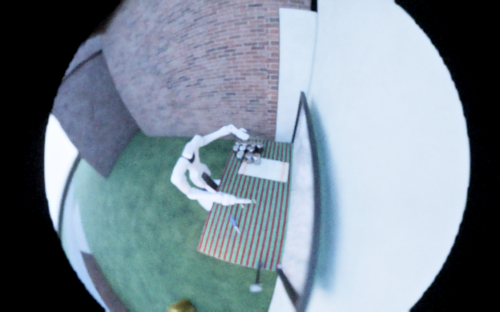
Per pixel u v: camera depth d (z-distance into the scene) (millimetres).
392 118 190
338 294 200
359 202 337
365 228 261
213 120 2626
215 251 995
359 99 357
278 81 1298
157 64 1398
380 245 165
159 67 1469
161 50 1151
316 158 596
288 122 1796
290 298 317
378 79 208
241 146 1598
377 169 268
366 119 328
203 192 1104
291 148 1743
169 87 1918
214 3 572
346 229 369
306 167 841
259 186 1423
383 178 234
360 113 365
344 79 452
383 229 180
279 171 1524
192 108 2392
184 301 865
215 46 1256
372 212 253
